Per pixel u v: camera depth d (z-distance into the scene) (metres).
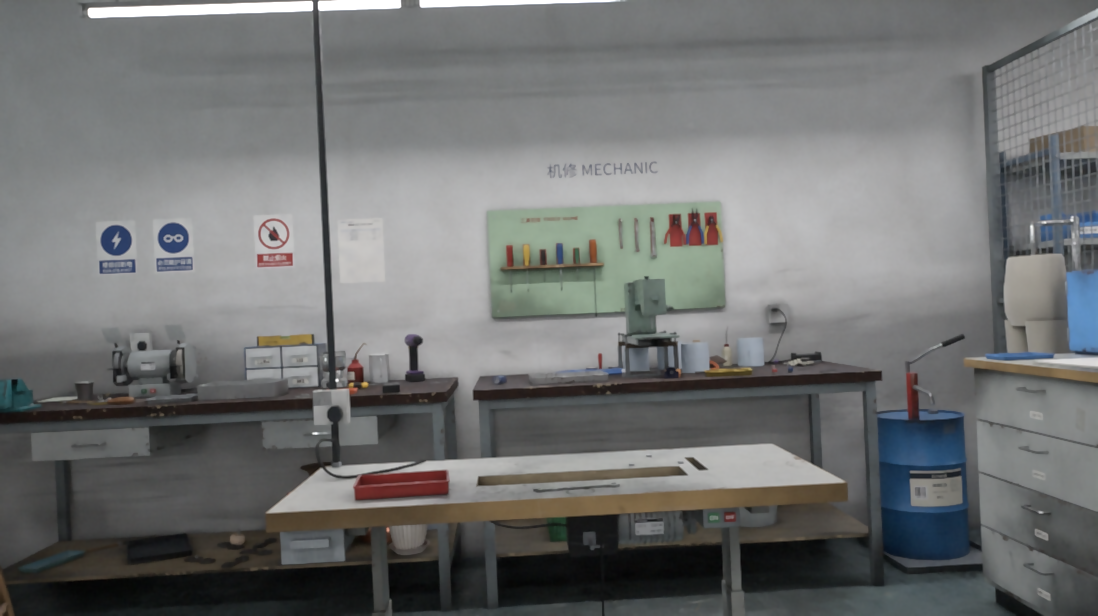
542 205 4.262
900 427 3.911
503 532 3.888
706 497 1.875
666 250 4.267
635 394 3.527
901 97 4.329
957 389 4.341
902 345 4.331
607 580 3.803
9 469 4.167
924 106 4.334
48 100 4.172
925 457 3.866
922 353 3.910
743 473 2.034
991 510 3.227
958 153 4.340
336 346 4.225
